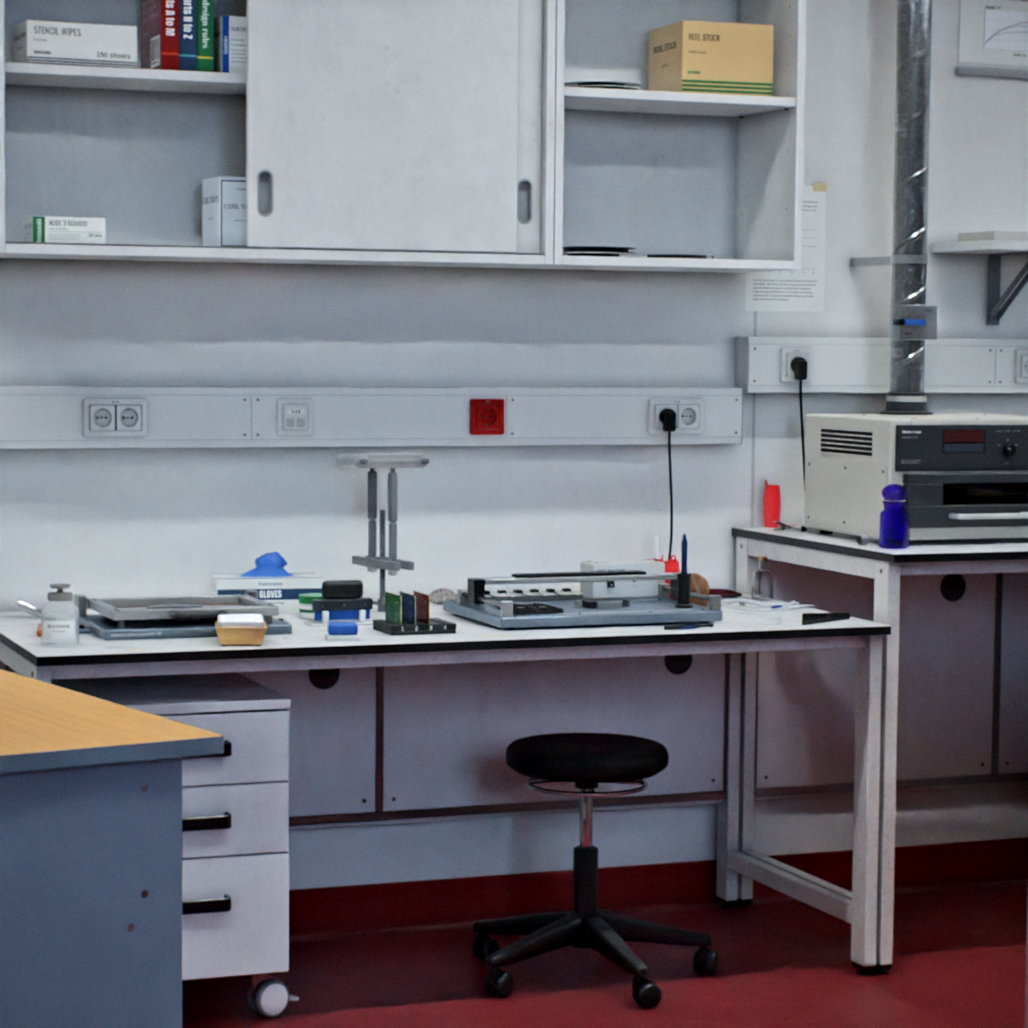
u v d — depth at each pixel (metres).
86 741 3.603
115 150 5.441
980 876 6.370
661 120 5.891
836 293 6.113
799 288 6.070
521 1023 5.014
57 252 5.103
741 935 5.774
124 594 5.541
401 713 5.711
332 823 5.690
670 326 5.963
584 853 5.334
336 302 5.667
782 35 5.728
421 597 5.143
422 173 5.373
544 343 5.852
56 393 5.384
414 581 5.779
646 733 5.932
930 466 5.541
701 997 5.225
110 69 5.165
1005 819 6.388
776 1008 5.144
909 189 5.822
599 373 5.907
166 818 3.665
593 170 5.839
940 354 6.142
